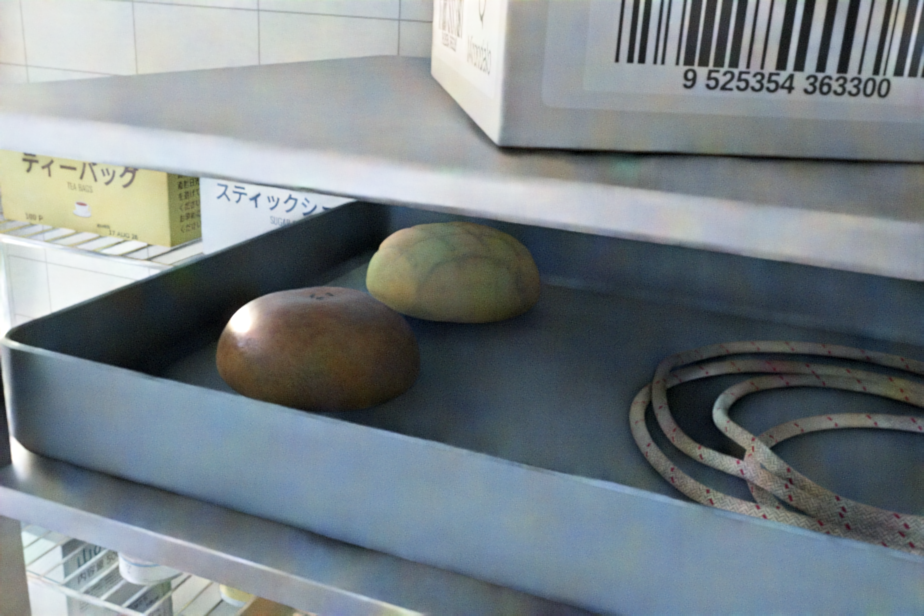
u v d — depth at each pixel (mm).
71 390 316
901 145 256
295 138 243
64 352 362
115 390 309
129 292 391
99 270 1389
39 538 1036
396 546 283
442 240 476
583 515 256
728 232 196
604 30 235
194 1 1194
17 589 345
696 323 513
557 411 392
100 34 1263
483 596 273
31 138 260
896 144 255
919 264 184
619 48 237
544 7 232
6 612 341
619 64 239
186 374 408
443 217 588
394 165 221
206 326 448
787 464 337
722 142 249
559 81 239
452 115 308
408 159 222
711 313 532
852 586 233
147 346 409
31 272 1443
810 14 240
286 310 366
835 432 388
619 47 237
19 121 260
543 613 267
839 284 510
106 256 796
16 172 865
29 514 314
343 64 494
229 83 367
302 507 293
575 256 563
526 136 242
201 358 426
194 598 950
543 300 537
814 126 251
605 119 243
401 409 386
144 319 404
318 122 274
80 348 370
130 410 309
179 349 428
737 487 338
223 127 254
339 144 237
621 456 356
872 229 185
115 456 318
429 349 453
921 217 190
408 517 278
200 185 792
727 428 365
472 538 272
